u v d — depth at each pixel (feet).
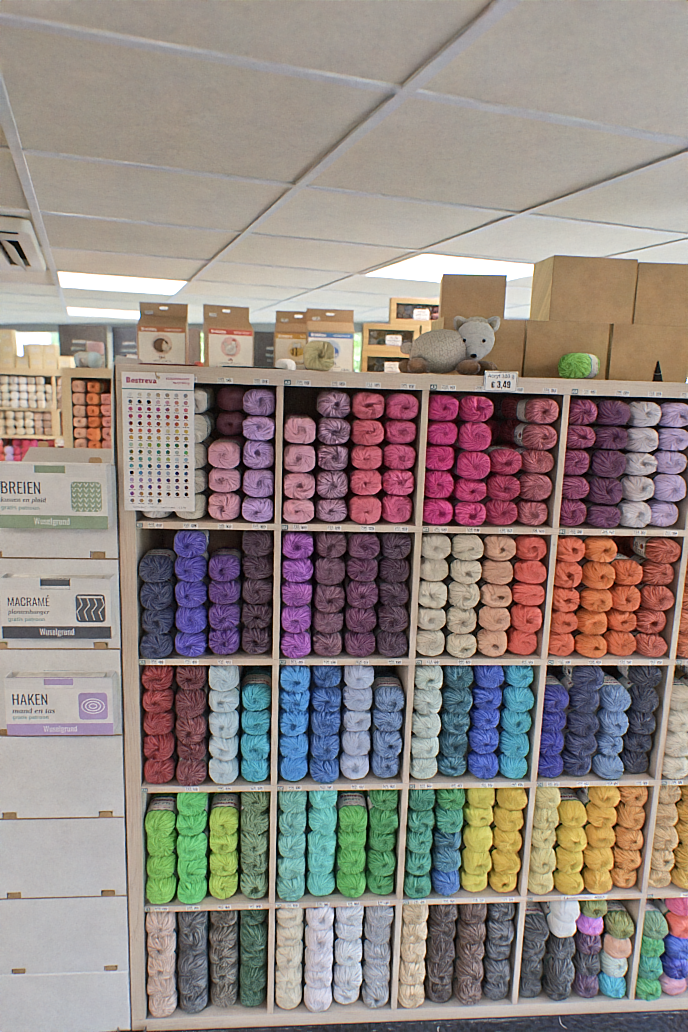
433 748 6.248
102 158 5.171
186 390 5.504
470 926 6.646
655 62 3.400
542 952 6.753
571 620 6.149
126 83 3.841
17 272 11.206
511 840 6.504
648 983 6.876
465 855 6.577
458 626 6.098
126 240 8.278
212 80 3.767
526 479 5.958
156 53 3.474
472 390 5.715
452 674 6.191
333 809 6.448
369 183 5.605
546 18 3.029
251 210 6.621
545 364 6.431
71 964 6.370
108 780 6.081
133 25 3.204
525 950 6.753
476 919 6.606
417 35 3.212
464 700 6.207
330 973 6.632
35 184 5.953
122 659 5.987
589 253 8.167
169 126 4.477
